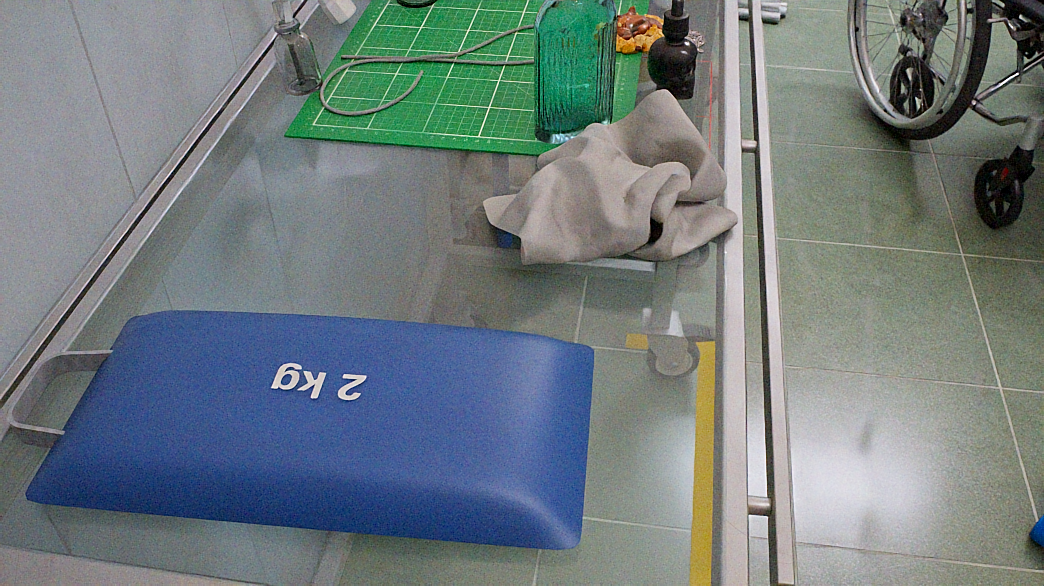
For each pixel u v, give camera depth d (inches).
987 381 70.23
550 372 22.96
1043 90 102.12
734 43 38.03
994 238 82.94
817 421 67.59
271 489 20.55
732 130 33.17
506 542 20.29
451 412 21.51
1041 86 102.84
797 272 79.81
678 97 34.49
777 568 20.85
